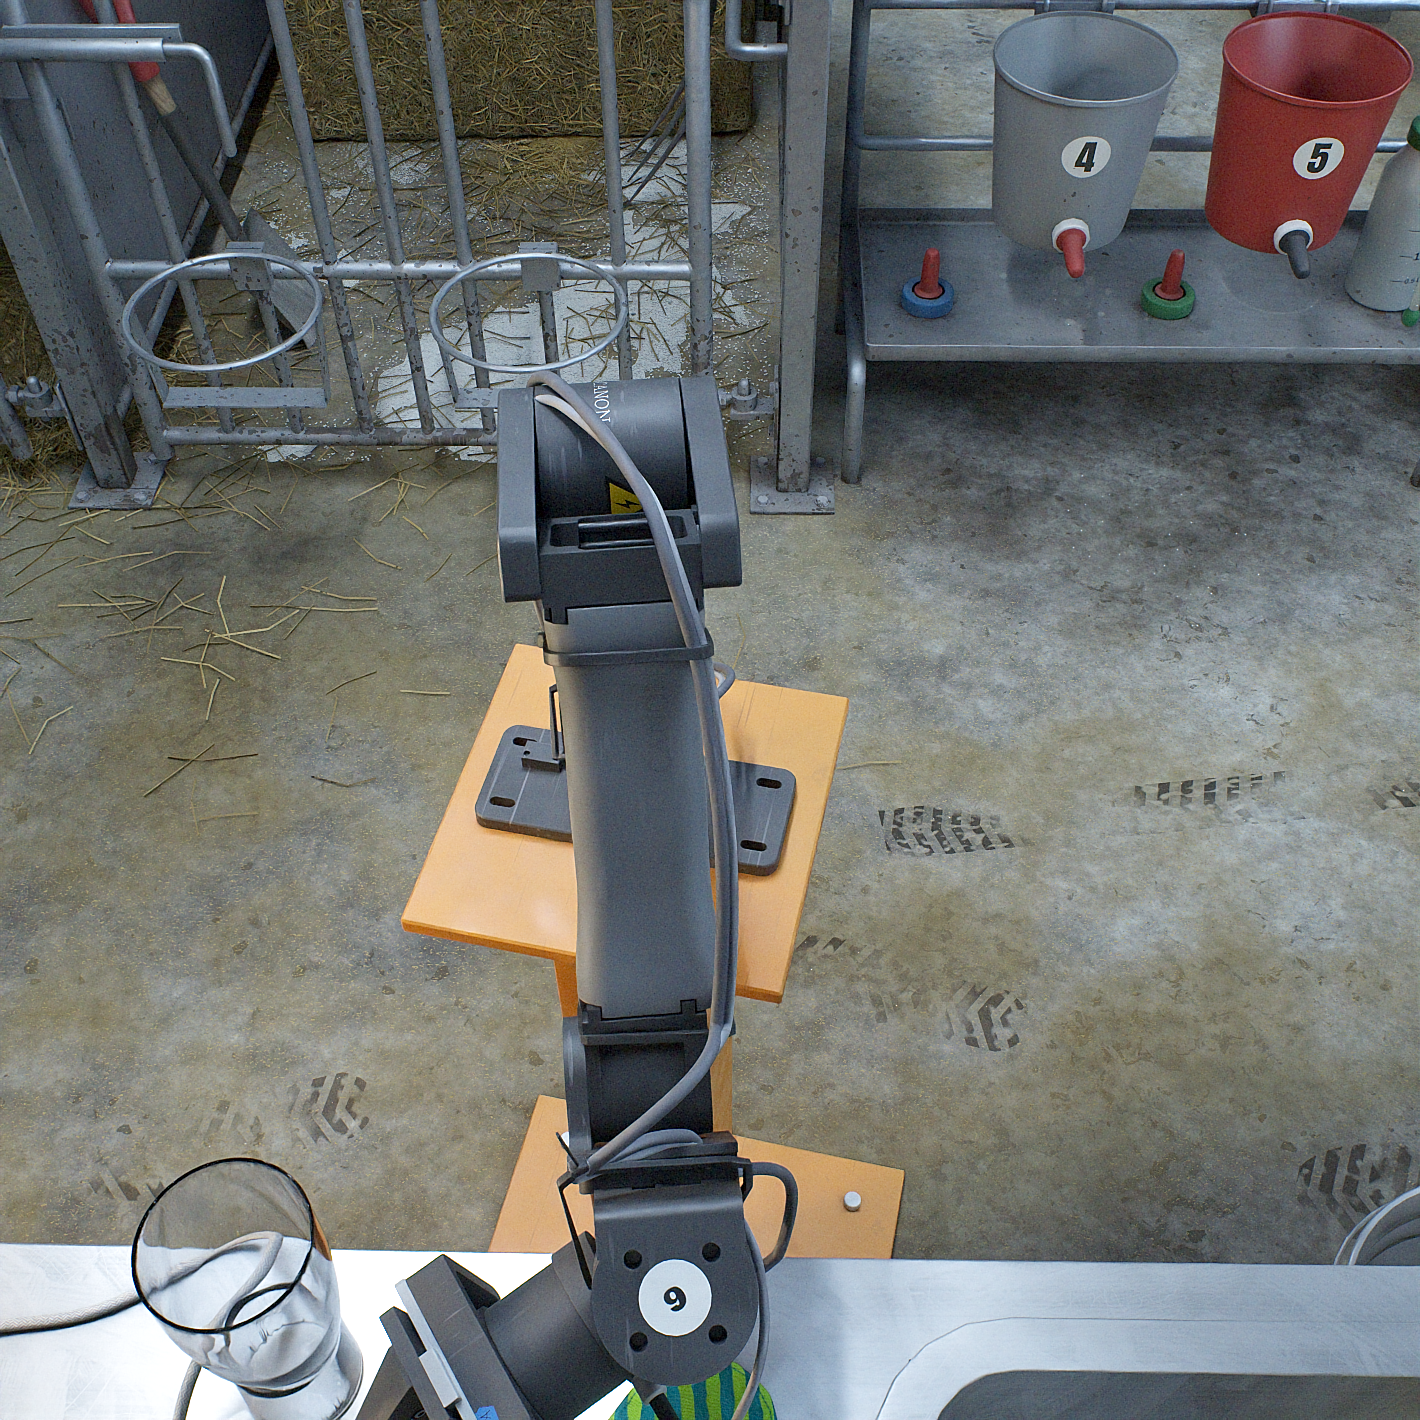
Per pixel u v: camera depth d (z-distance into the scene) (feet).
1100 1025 6.165
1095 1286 2.610
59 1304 2.608
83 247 7.139
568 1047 2.159
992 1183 5.757
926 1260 2.642
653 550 1.879
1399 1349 2.535
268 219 9.808
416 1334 2.144
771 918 3.069
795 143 6.642
